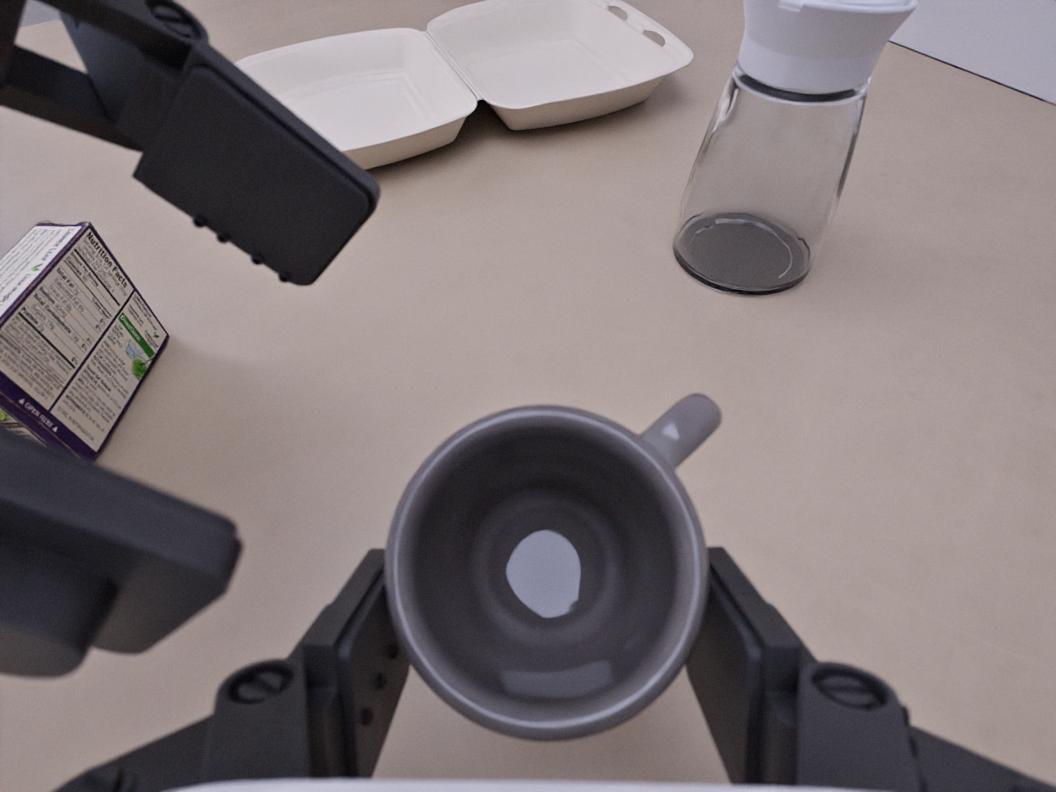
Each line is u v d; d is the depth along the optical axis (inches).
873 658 7.80
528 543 6.25
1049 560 8.52
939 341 11.26
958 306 11.83
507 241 13.81
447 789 2.24
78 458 2.20
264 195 4.57
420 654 4.15
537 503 6.25
